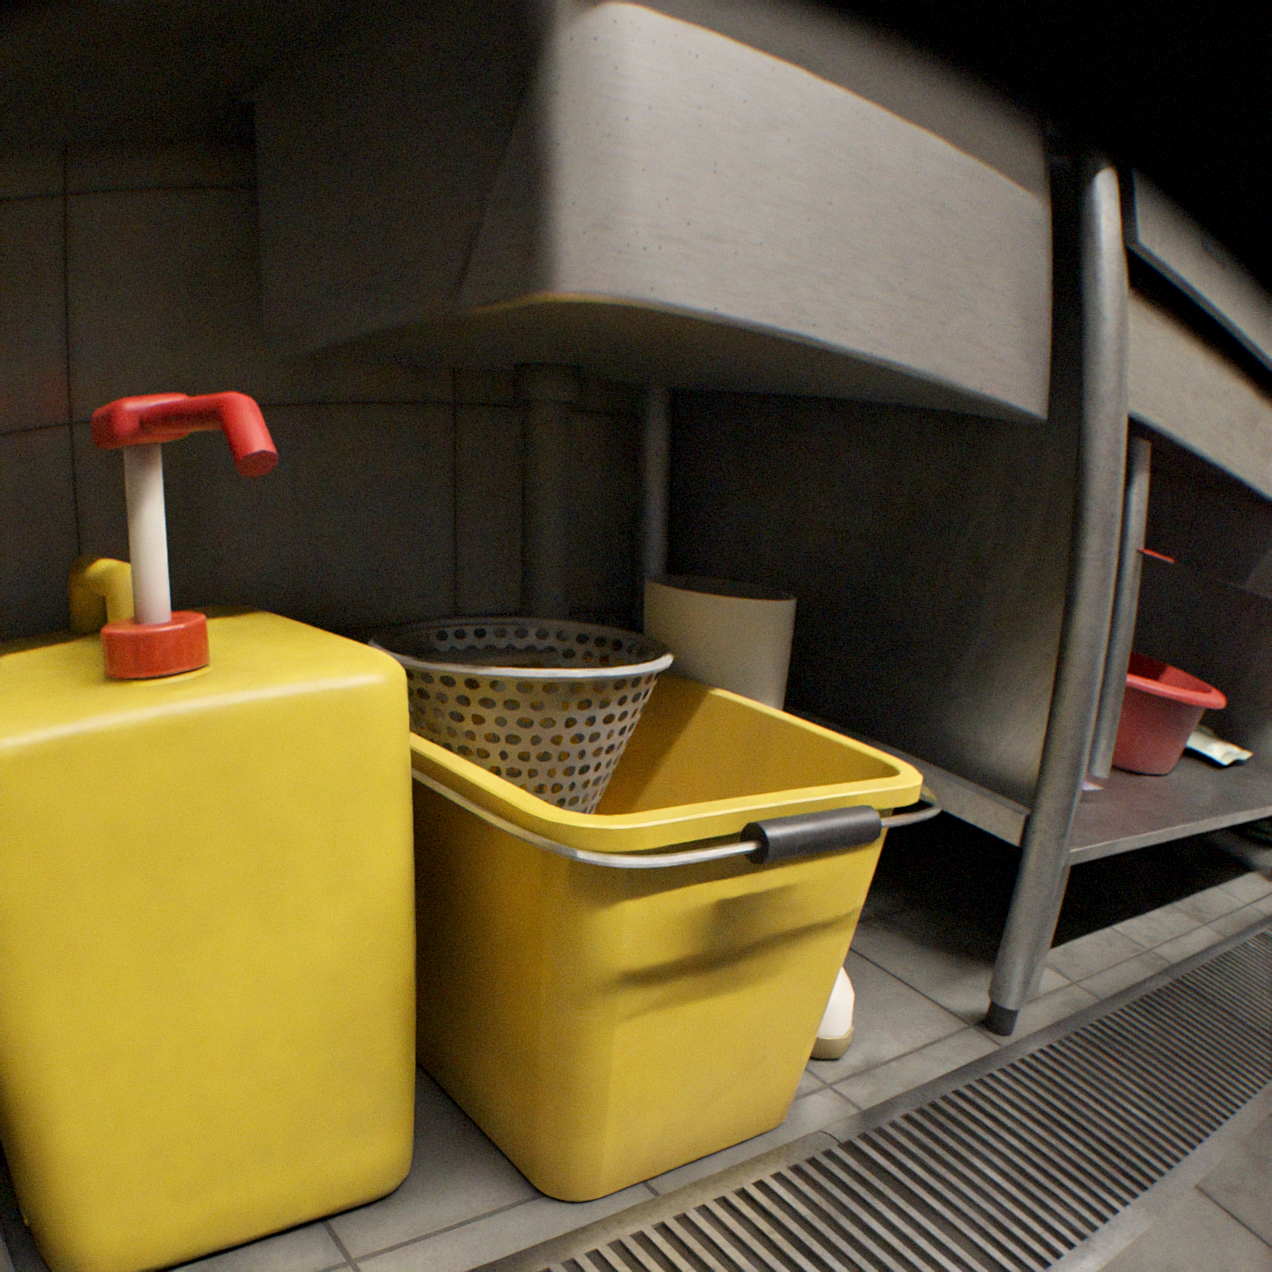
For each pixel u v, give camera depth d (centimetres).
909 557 81.2
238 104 57.6
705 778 75.3
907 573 82.2
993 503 70.2
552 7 28.9
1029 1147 70.1
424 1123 74.4
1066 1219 63.0
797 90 33.7
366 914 54.9
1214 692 97.6
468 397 93.3
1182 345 57.8
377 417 90.9
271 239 61.8
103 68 45.3
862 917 102.5
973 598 76.6
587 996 56.0
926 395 56.6
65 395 76.9
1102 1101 74.3
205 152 67.0
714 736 73.3
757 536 97.6
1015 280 45.9
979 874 114.2
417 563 101.9
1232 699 122.9
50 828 44.9
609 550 110.5
